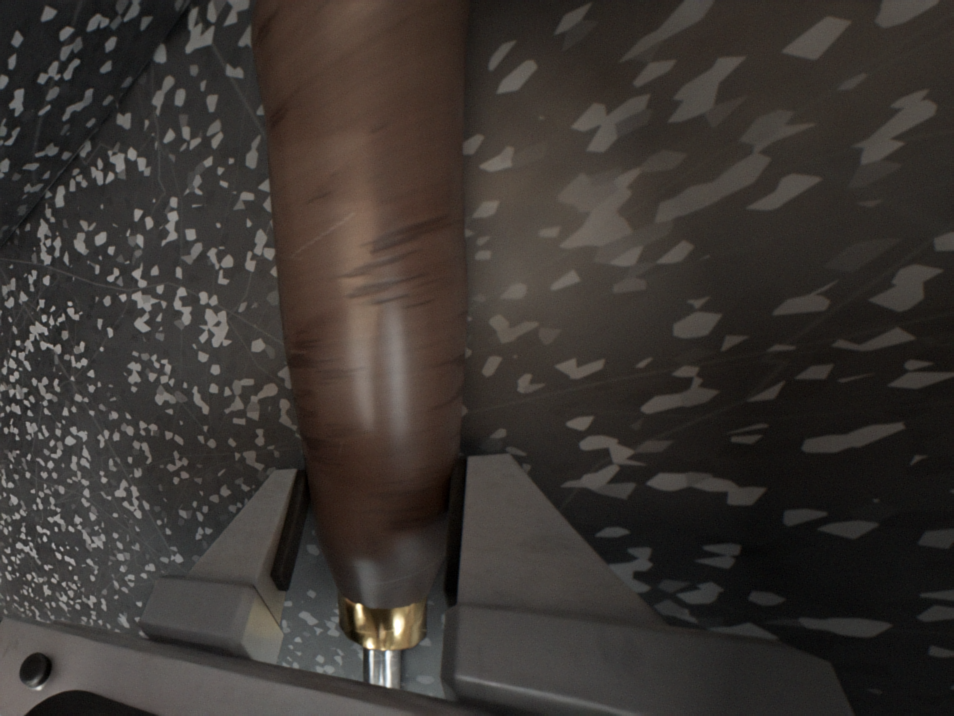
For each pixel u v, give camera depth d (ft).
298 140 0.197
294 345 0.237
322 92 0.185
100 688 0.228
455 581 0.195
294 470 0.292
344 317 0.206
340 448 0.234
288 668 0.212
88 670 0.239
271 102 0.205
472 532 0.194
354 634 0.283
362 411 0.218
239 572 0.258
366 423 0.219
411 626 0.260
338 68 0.180
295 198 0.206
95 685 0.231
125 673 0.224
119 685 0.222
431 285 0.191
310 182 0.198
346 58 0.178
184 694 0.197
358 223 0.191
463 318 0.201
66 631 0.269
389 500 0.227
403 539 0.233
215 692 0.189
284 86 0.196
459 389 0.212
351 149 0.184
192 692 0.196
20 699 0.256
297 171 0.201
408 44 0.171
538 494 0.191
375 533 0.238
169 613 0.262
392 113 0.177
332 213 0.195
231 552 0.273
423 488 0.221
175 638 0.255
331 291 0.207
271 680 0.177
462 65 0.178
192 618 0.250
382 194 0.184
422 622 0.263
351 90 0.179
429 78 0.174
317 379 0.229
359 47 0.175
